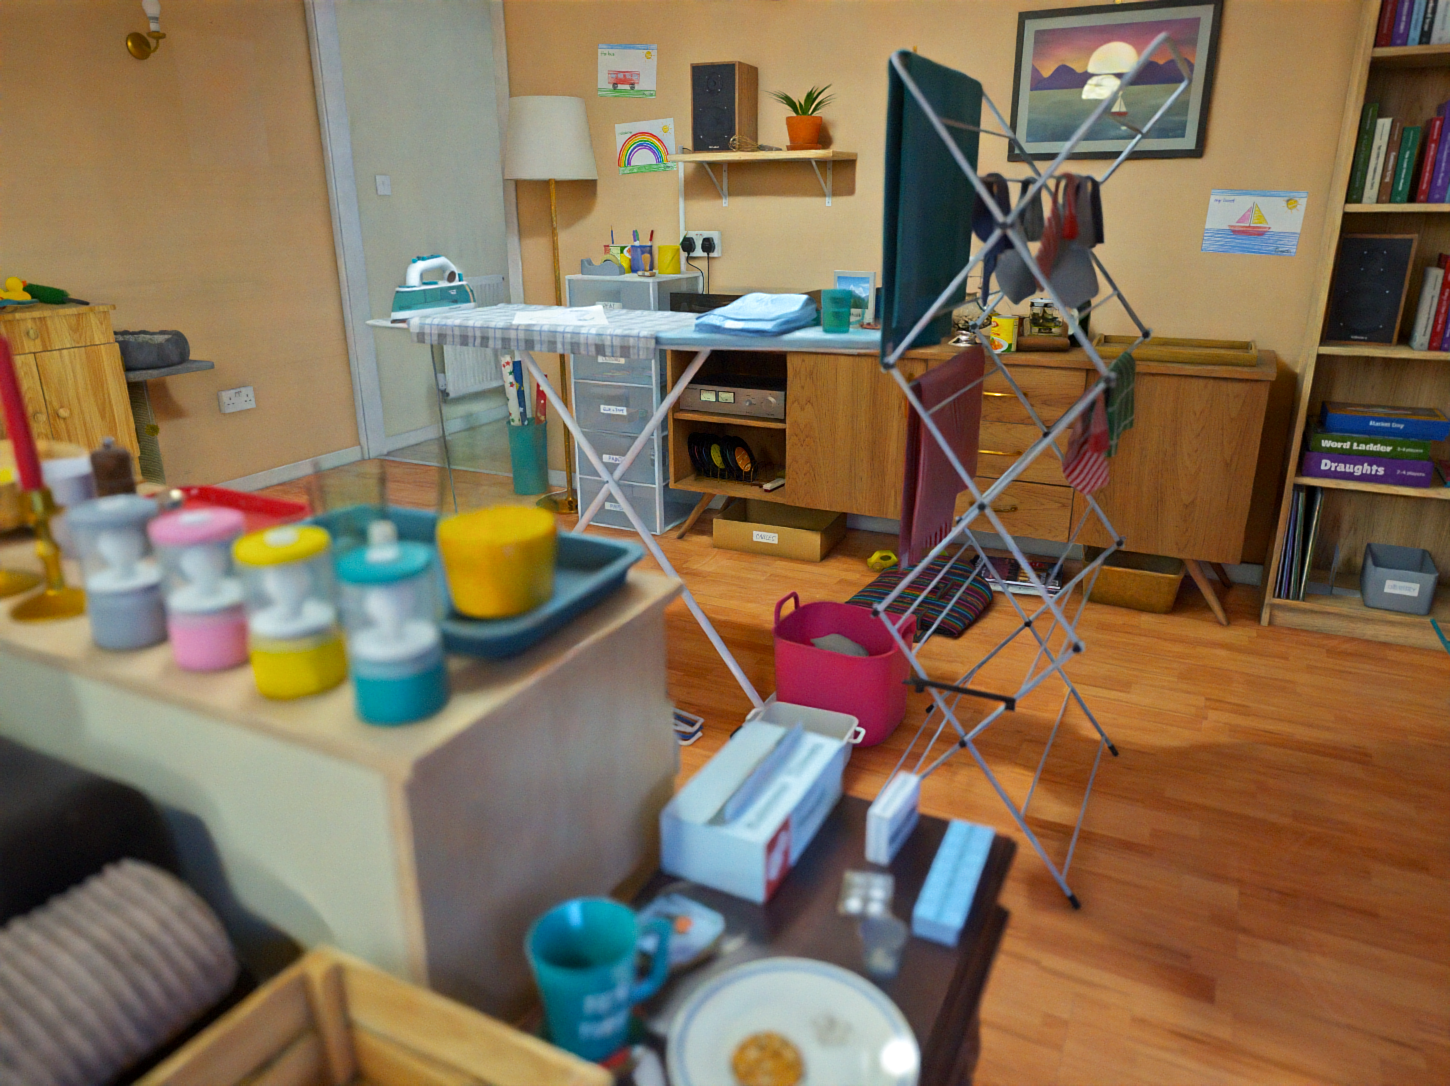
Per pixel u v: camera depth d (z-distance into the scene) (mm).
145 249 3739
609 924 839
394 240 4818
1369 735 2287
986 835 1059
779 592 3145
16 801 770
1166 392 2725
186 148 3826
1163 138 2938
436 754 752
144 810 819
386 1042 768
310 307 4438
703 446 3524
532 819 896
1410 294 2761
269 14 4060
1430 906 1734
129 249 3685
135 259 3710
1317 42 2721
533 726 877
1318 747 2238
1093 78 2974
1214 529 2771
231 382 4138
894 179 1601
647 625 1036
